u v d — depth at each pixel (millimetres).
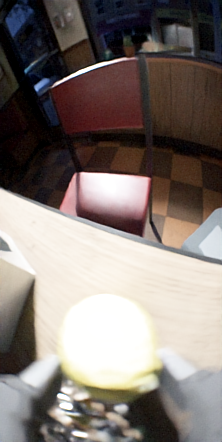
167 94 838
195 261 106
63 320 112
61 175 1458
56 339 103
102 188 559
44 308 121
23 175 1813
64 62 841
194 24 309
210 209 841
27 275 129
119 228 459
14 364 86
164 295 102
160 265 115
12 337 105
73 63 843
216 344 64
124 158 1299
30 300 128
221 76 479
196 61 430
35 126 1676
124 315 57
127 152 1329
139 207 475
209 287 91
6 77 955
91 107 402
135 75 287
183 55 550
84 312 60
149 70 742
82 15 467
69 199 583
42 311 120
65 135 531
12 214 212
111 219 483
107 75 308
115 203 509
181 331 83
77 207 550
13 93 1192
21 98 1265
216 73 489
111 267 126
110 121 421
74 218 164
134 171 1188
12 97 1253
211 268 98
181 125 991
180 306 94
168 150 1207
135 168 1201
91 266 132
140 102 343
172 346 79
